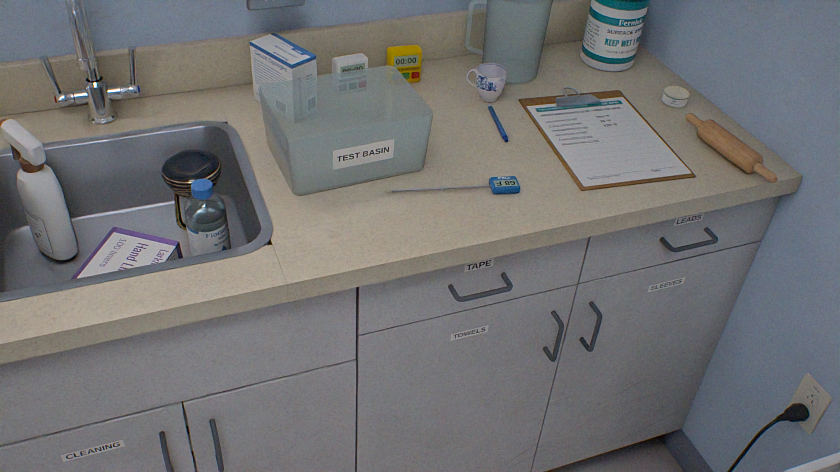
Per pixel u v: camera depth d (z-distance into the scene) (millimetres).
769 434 1721
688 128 1607
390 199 1375
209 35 1577
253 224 1387
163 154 1523
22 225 1508
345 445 1553
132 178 1532
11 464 1264
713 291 1681
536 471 1892
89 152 1467
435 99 1642
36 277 1414
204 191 1330
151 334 1203
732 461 1858
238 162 1433
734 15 1586
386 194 1385
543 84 1715
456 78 1715
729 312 1757
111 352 1197
